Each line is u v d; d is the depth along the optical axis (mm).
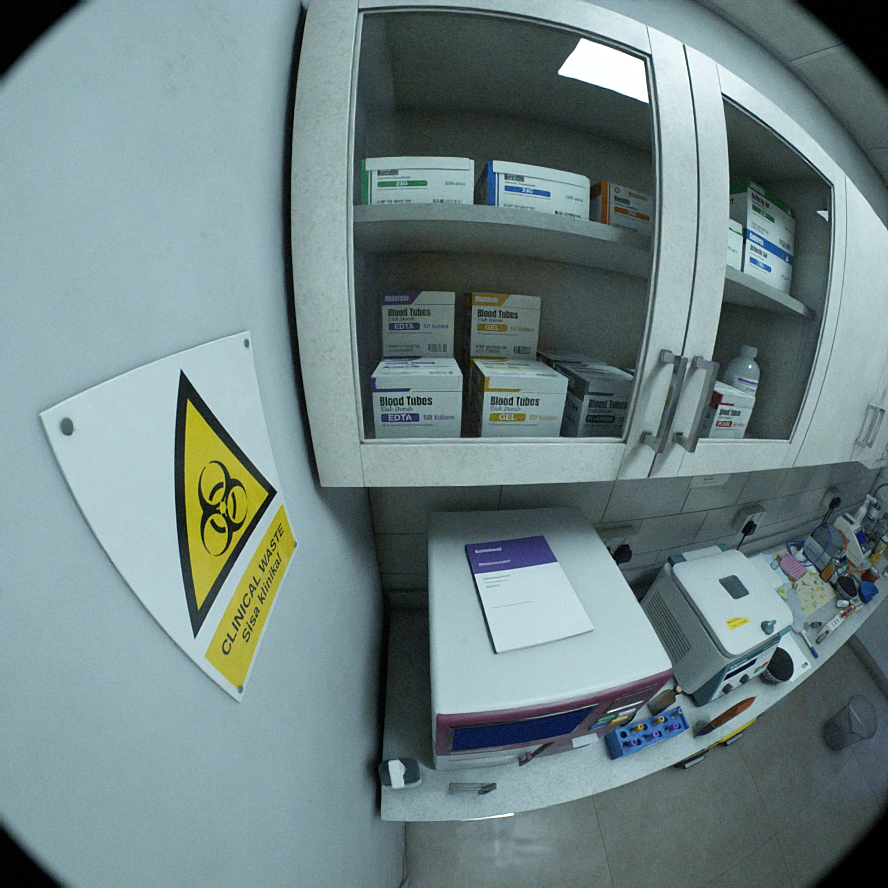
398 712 605
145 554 99
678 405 308
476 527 597
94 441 76
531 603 428
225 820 83
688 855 384
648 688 308
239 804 102
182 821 57
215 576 150
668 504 777
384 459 324
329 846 182
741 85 107
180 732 89
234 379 179
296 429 298
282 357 258
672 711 490
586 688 308
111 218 64
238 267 170
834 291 220
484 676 336
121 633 77
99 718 50
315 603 322
